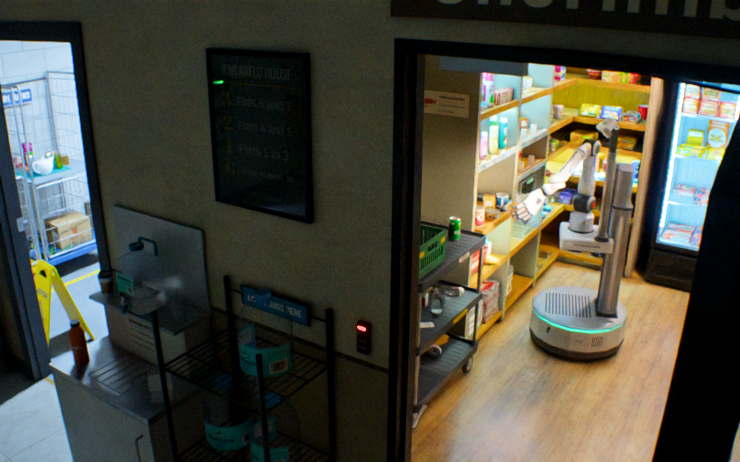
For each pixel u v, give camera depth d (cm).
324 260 224.7
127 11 243.1
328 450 253.9
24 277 368.0
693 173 525.4
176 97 241.6
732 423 165.7
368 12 186.8
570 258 559.3
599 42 154.3
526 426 353.6
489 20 165.4
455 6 169.3
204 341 249.4
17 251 361.2
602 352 408.5
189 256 262.2
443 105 368.0
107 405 255.3
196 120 239.2
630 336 443.3
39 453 326.1
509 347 432.5
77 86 272.7
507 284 469.1
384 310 216.7
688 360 69.3
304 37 201.7
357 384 233.9
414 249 210.9
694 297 67.0
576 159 380.9
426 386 357.6
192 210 255.2
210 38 223.5
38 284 413.8
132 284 258.6
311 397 249.6
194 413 262.4
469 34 172.2
